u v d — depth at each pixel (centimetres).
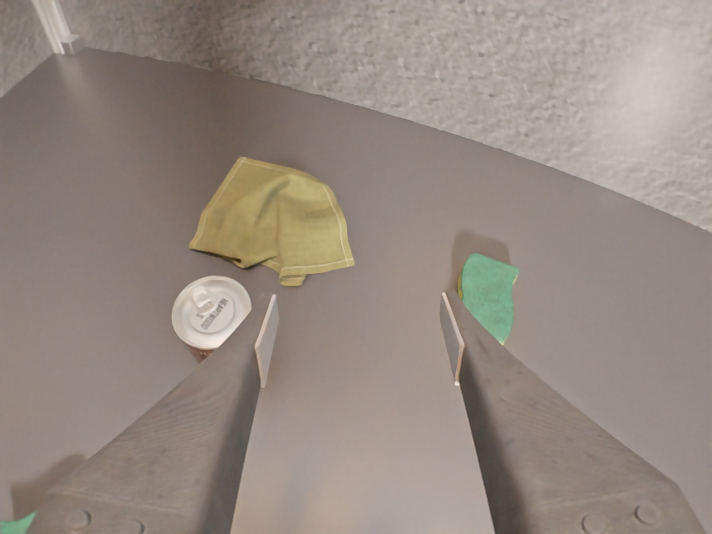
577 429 8.8
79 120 74.3
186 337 40.6
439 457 46.2
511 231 62.9
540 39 55.0
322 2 63.1
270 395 49.3
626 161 63.4
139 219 61.9
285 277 57.2
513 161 70.7
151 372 49.9
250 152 69.6
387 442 47.0
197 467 8.1
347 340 53.3
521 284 58.3
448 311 13.8
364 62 69.3
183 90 78.5
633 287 58.6
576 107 60.5
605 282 58.9
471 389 11.2
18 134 72.6
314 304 55.7
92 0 77.1
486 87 64.4
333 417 48.3
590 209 66.0
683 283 59.2
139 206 63.2
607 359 52.7
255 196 60.5
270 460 45.4
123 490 7.3
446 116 71.5
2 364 48.6
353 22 64.1
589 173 68.2
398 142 71.9
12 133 72.9
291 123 73.6
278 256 59.0
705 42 44.5
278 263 58.3
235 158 68.9
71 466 43.0
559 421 9.1
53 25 81.7
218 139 71.2
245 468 44.8
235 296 43.1
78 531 6.4
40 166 67.8
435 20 59.0
